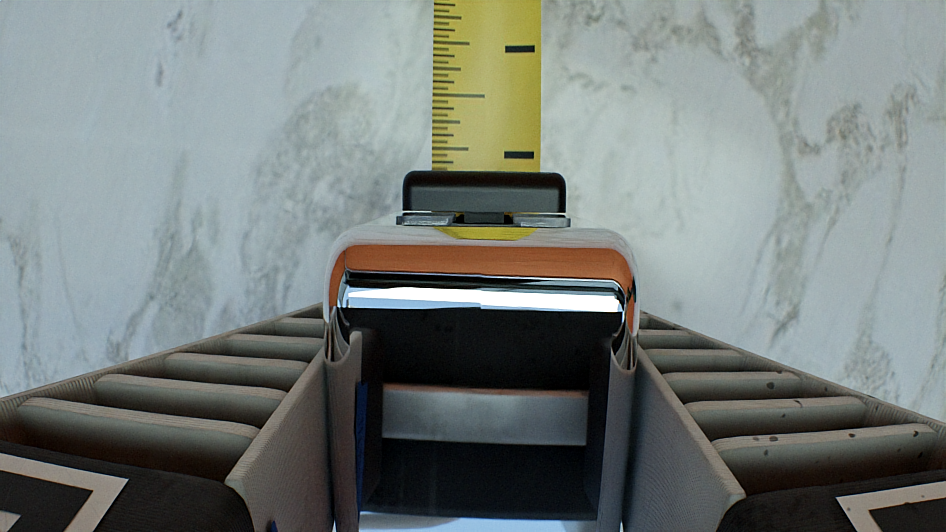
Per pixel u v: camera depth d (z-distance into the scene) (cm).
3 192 13.9
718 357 8.1
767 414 6.4
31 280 14.2
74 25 13.2
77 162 13.7
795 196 13.7
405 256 7.1
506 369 7.0
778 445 5.5
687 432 5.8
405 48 13.3
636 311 7.0
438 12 12.2
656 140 13.5
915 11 12.8
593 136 13.5
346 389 7.1
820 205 13.7
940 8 12.8
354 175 13.7
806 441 5.5
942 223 13.7
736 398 7.3
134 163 13.7
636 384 7.8
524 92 12.5
